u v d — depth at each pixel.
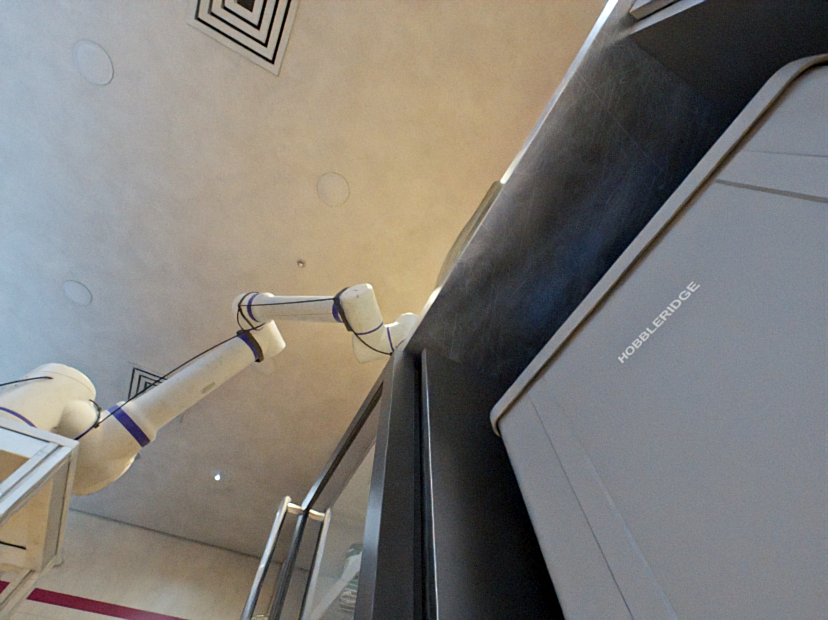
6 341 3.315
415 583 0.381
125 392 3.603
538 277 0.670
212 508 4.549
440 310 0.704
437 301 0.694
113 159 2.562
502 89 2.359
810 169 0.266
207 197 2.691
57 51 2.256
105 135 2.487
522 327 0.723
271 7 2.145
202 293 3.079
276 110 2.415
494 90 2.362
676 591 0.237
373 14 2.170
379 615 0.329
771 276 0.263
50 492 0.676
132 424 1.012
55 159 2.561
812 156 0.268
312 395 3.638
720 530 0.230
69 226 2.795
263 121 2.447
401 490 0.454
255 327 1.320
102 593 4.088
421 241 2.858
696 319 0.301
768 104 0.315
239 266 2.959
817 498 0.197
